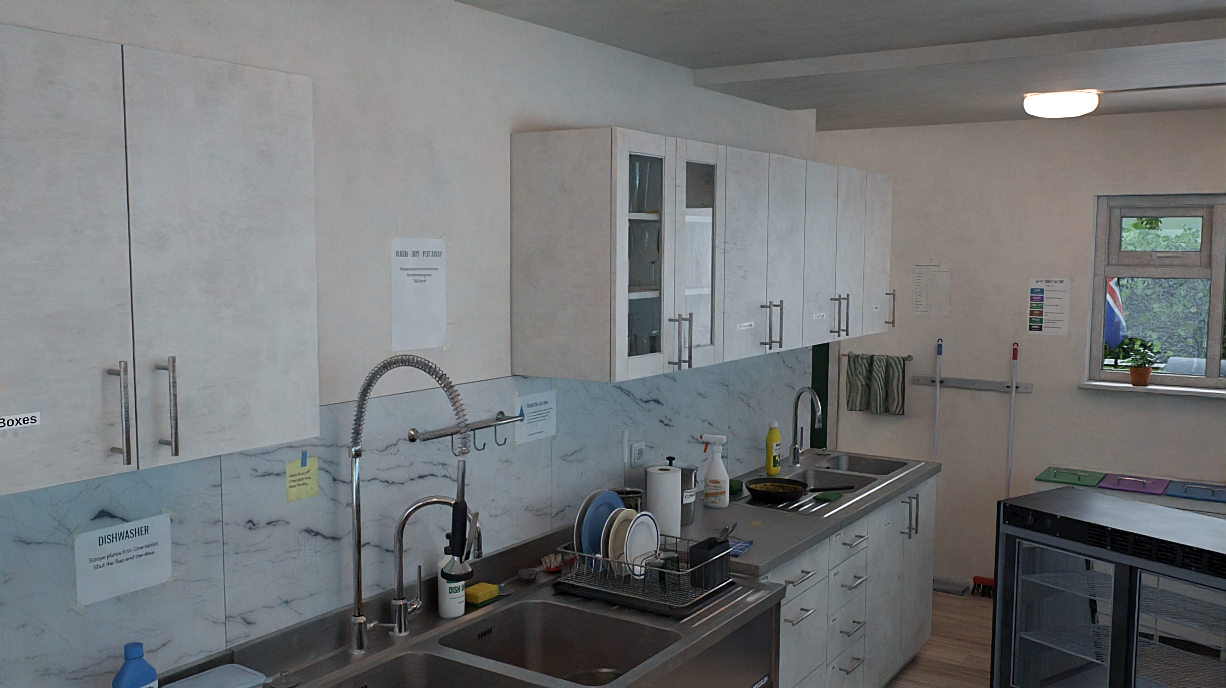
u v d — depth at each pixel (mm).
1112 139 5247
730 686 2915
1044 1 2838
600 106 3466
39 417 1638
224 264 1899
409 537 2824
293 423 2049
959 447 5775
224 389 1914
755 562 3223
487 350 3061
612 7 2934
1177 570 3678
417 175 2785
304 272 2050
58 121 1637
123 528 2136
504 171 3079
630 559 3092
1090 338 5461
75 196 1666
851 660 3962
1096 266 5418
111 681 2135
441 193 2865
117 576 2131
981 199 5612
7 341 1592
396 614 2702
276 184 1984
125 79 1724
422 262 2817
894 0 2834
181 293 1831
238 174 1913
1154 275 5276
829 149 6049
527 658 3038
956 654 4876
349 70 2572
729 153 3438
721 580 3092
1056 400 5483
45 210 1628
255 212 1948
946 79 3781
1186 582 3677
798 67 3728
